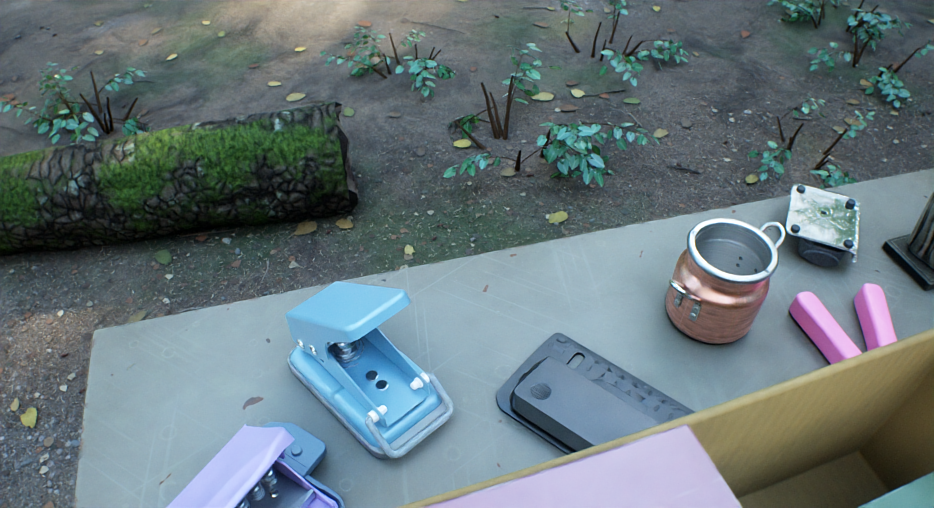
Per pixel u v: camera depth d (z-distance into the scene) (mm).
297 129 1814
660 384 420
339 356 421
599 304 467
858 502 352
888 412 337
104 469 396
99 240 1908
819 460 360
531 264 496
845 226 478
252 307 481
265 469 307
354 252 1874
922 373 308
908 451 335
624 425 385
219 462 342
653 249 501
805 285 470
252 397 428
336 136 1809
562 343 442
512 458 391
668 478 194
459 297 478
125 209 1817
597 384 419
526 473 245
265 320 472
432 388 409
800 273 478
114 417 421
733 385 416
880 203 527
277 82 2526
